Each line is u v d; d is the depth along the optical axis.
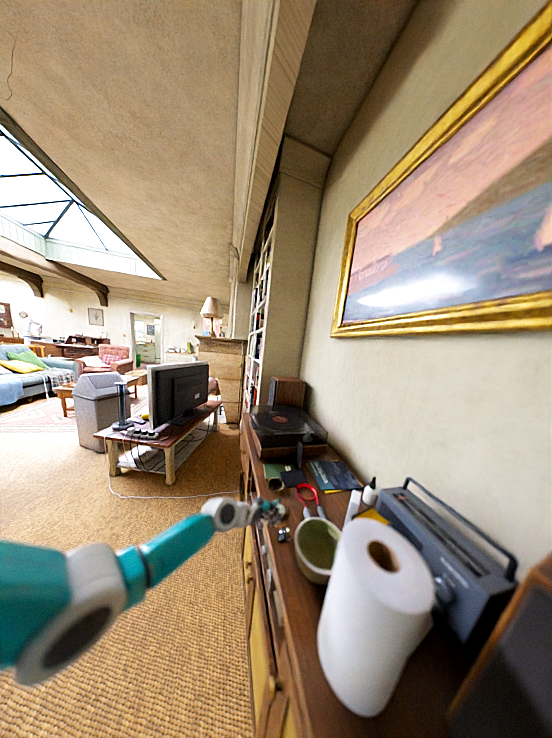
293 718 0.270
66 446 1.900
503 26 0.415
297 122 1.038
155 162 1.376
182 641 0.747
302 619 0.337
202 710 0.602
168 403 1.649
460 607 0.316
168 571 0.254
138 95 0.985
